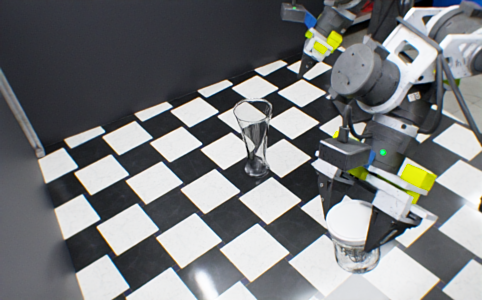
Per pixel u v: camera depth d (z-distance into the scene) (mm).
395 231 497
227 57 1281
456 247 841
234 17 1213
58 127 1135
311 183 989
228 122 1174
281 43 1355
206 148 1101
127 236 912
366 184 538
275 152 1074
